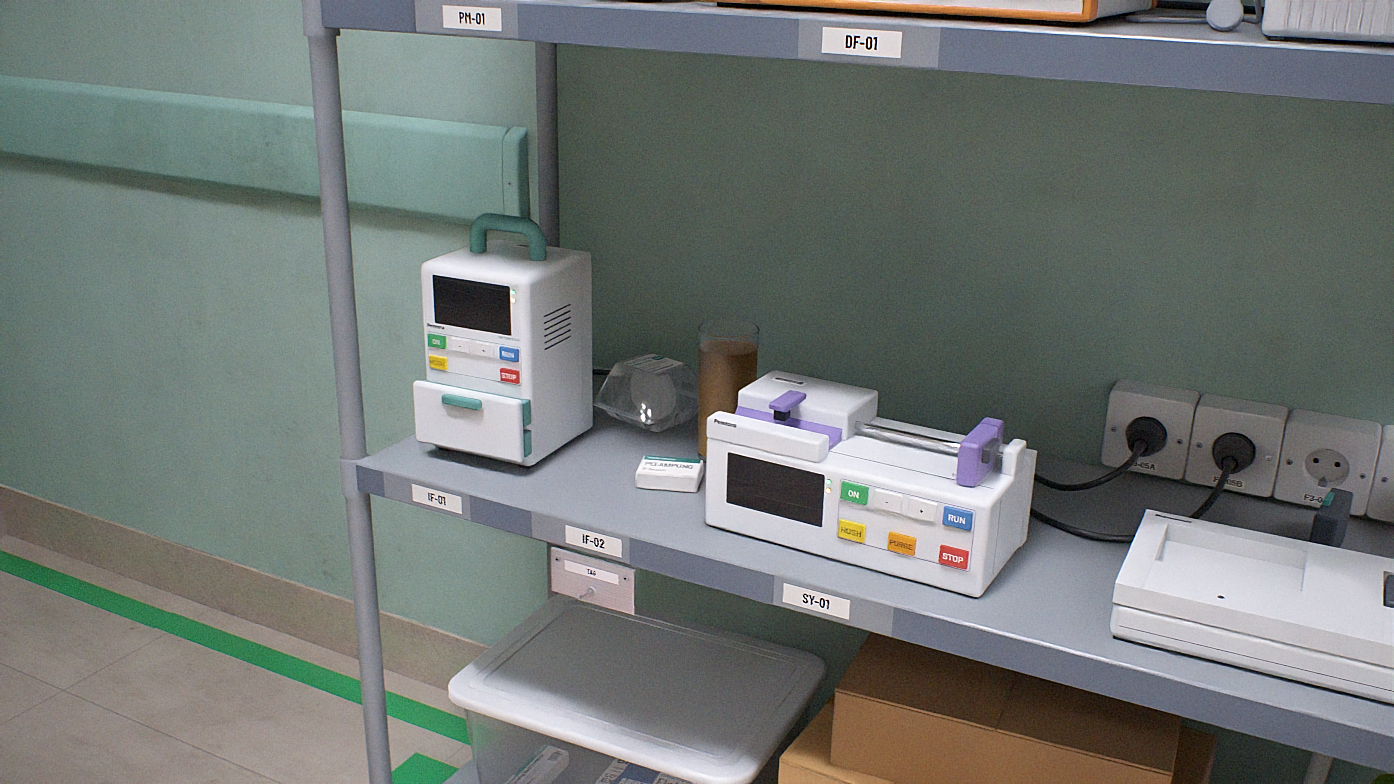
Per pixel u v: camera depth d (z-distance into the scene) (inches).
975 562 40.64
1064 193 50.27
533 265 48.78
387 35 63.58
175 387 79.38
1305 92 30.95
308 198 68.55
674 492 48.45
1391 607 37.18
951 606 40.70
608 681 56.06
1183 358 49.98
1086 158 49.48
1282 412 48.12
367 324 70.04
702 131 56.94
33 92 76.28
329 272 48.11
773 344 58.45
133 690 74.69
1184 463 49.62
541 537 47.03
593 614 61.48
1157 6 45.42
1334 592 37.92
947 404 55.28
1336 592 37.93
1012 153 50.77
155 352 79.29
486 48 61.04
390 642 76.51
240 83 69.22
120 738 70.28
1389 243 45.37
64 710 72.61
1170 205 48.52
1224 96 46.50
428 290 49.16
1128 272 50.01
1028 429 53.88
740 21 37.34
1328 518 42.87
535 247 49.17
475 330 48.79
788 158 55.38
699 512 46.84
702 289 59.36
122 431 83.26
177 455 81.27
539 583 69.71
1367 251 45.78
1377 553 44.78
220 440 78.83
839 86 53.33
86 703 73.32
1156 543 40.79
